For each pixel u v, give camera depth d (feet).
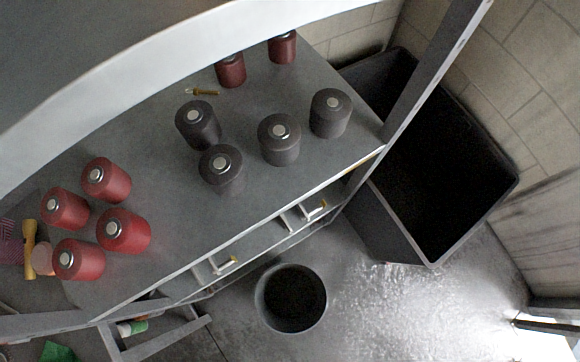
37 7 0.368
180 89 1.957
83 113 0.335
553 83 1.914
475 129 3.019
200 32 0.351
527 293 4.363
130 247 1.368
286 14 0.410
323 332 4.235
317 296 4.084
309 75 2.009
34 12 0.362
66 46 0.313
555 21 1.588
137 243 1.412
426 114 3.675
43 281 1.701
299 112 1.884
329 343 4.166
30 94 0.281
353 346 4.143
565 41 1.602
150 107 1.899
